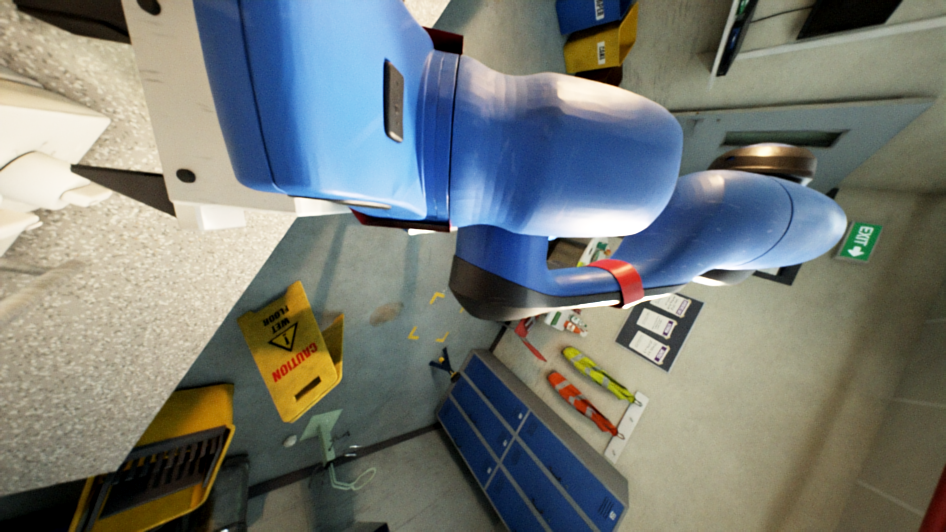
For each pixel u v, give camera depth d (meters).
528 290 0.182
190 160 0.091
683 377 1.923
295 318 1.001
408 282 1.628
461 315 2.254
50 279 0.176
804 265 1.810
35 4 0.089
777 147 0.272
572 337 2.514
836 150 1.601
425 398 2.372
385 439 2.155
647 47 1.768
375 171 0.065
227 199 0.096
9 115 0.127
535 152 0.091
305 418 1.463
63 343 0.244
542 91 0.091
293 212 0.100
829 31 1.229
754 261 0.218
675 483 1.718
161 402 0.317
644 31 1.695
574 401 2.115
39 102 0.150
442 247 1.729
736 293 1.954
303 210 0.103
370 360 1.657
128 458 0.725
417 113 0.080
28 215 0.125
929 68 1.205
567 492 1.704
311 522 1.385
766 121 1.676
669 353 2.018
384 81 0.062
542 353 2.617
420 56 0.078
